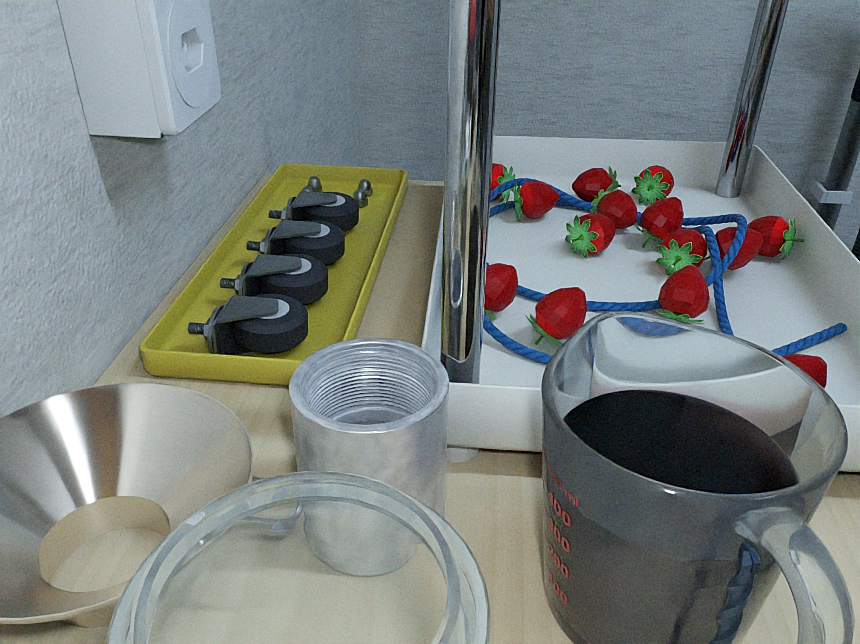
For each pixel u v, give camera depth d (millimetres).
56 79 437
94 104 462
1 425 368
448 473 423
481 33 311
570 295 478
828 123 1262
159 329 513
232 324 509
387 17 1251
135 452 383
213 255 599
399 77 1299
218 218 695
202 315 557
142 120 464
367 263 629
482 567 369
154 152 561
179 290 594
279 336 497
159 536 384
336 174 768
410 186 779
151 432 386
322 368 369
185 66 490
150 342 501
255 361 479
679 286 500
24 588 320
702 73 1243
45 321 441
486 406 397
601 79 1264
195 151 634
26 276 421
